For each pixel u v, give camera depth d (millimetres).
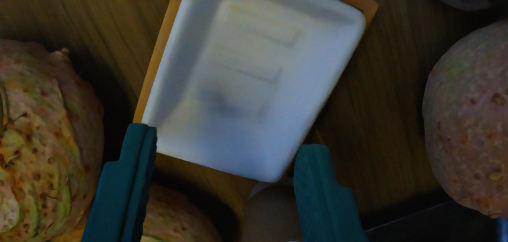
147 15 254
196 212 296
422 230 376
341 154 325
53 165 204
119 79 276
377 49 280
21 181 195
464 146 223
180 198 298
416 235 379
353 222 147
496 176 217
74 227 263
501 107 208
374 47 279
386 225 368
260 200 306
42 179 202
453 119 223
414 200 360
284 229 274
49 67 217
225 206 345
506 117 206
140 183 141
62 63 228
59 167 207
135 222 128
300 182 174
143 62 271
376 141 321
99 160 244
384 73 290
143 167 148
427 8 266
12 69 198
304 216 166
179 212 283
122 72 274
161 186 302
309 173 166
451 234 384
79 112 218
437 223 373
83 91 228
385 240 379
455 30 275
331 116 306
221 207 346
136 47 265
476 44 231
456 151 230
